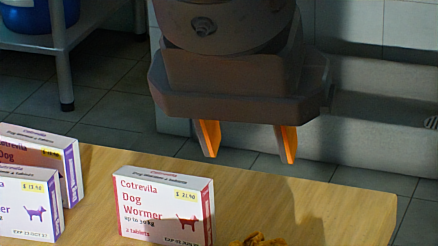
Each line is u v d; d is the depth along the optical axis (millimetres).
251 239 909
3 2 2979
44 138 984
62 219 958
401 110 2865
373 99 2925
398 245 2402
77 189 999
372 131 2628
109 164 1062
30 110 3023
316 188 1010
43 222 941
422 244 2402
